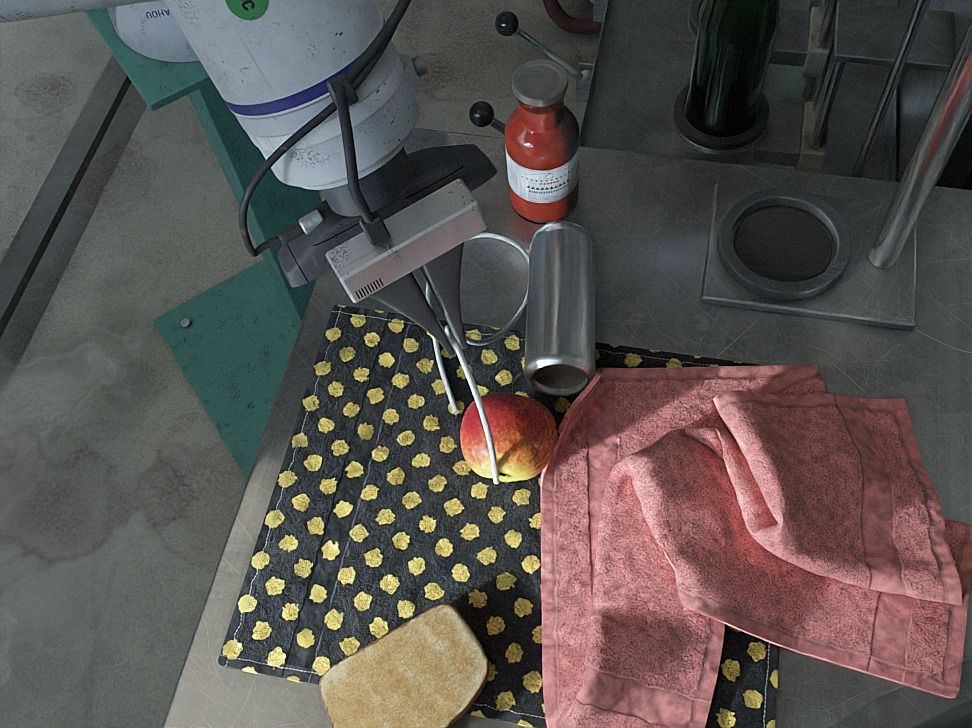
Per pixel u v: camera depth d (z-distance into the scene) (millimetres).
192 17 501
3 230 2061
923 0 976
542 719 711
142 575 1677
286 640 749
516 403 759
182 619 1636
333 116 534
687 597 723
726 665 722
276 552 784
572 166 878
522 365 854
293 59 510
